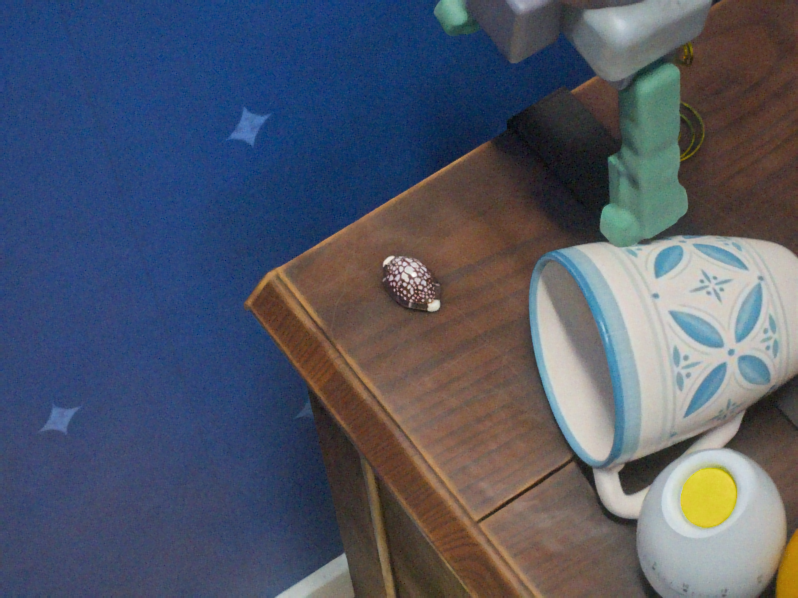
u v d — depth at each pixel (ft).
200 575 3.901
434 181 2.972
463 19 2.683
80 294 2.992
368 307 2.863
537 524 2.663
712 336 2.518
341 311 2.863
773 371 2.585
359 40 2.953
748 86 3.026
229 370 3.409
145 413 3.346
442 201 2.952
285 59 2.879
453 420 2.756
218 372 3.392
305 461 3.818
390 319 2.850
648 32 2.244
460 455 2.726
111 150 2.790
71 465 3.324
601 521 2.659
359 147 3.157
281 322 2.888
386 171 3.254
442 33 3.067
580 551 2.638
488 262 2.889
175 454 3.504
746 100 3.012
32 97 2.610
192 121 2.853
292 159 3.071
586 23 2.260
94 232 2.903
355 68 2.998
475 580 2.659
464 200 2.950
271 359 3.467
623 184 2.523
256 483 3.763
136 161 2.842
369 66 3.015
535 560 2.635
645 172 2.460
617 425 2.498
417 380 2.793
